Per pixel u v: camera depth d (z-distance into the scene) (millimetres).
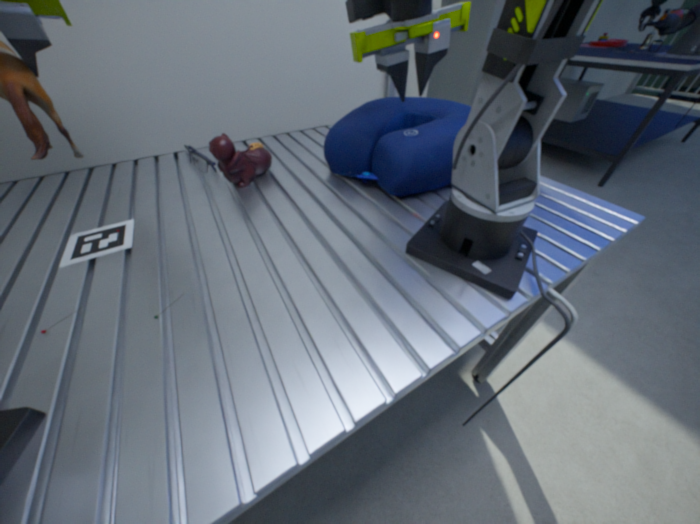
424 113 553
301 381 227
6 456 181
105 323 270
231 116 633
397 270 328
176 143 608
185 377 230
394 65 372
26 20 297
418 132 425
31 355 245
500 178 322
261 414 208
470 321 284
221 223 423
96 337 258
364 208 435
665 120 2443
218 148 431
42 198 459
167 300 307
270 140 679
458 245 322
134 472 182
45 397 217
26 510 168
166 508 168
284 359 242
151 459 187
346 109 775
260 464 185
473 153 281
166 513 166
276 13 564
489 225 284
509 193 271
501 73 223
